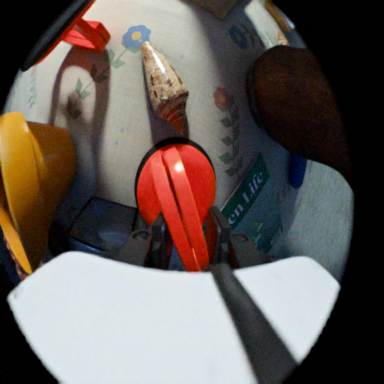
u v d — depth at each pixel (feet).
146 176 0.443
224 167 0.538
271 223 0.719
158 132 0.457
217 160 0.521
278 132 0.300
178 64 0.355
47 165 0.215
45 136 0.203
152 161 0.254
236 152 0.516
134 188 0.514
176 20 0.252
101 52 0.251
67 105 0.332
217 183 0.558
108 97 0.371
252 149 0.516
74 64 0.254
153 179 0.229
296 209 0.782
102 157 0.461
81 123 0.385
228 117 0.453
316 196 0.655
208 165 0.459
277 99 0.219
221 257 0.186
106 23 0.198
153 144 0.473
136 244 0.170
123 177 0.506
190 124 0.451
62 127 0.360
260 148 0.516
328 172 0.421
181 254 0.251
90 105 0.365
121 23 0.222
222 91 0.407
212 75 0.377
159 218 0.241
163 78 0.289
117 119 0.414
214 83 0.393
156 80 0.295
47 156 0.213
